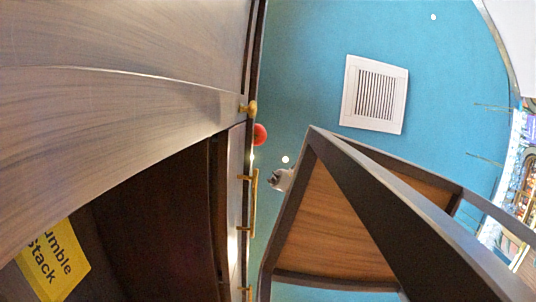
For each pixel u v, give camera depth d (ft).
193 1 0.427
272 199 8.452
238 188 1.474
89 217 1.132
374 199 0.327
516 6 0.614
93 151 0.201
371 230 0.304
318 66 7.036
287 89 7.282
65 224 0.323
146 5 0.258
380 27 6.504
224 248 1.217
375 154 1.137
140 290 1.390
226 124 0.951
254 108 1.186
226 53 0.850
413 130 7.624
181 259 1.238
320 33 6.680
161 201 1.114
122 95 0.247
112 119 0.234
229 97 0.939
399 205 0.255
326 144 0.732
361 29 6.574
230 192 1.196
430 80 7.004
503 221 0.733
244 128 1.489
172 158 1.041
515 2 0.589
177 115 0.454
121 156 0.266
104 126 0.219
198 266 1.250
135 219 1.159
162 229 1.171
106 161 0.230
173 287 1.336
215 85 0.782
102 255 1.229
